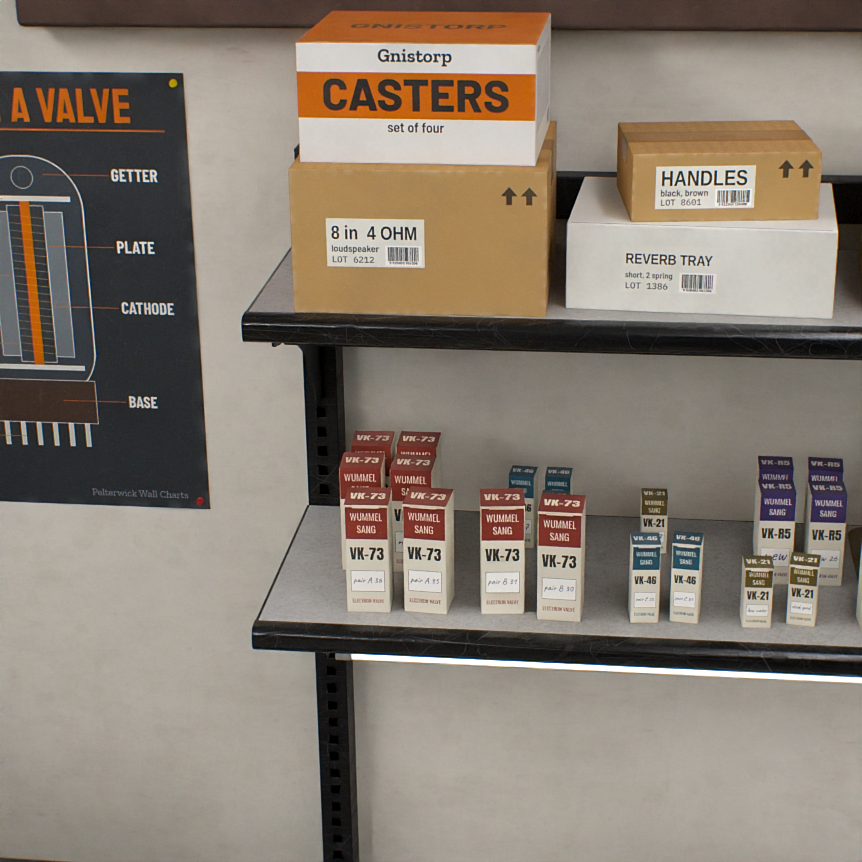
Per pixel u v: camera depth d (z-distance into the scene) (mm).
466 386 2239
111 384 2293
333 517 2214
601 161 2117
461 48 1771
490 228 1810
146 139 2171
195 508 2342
